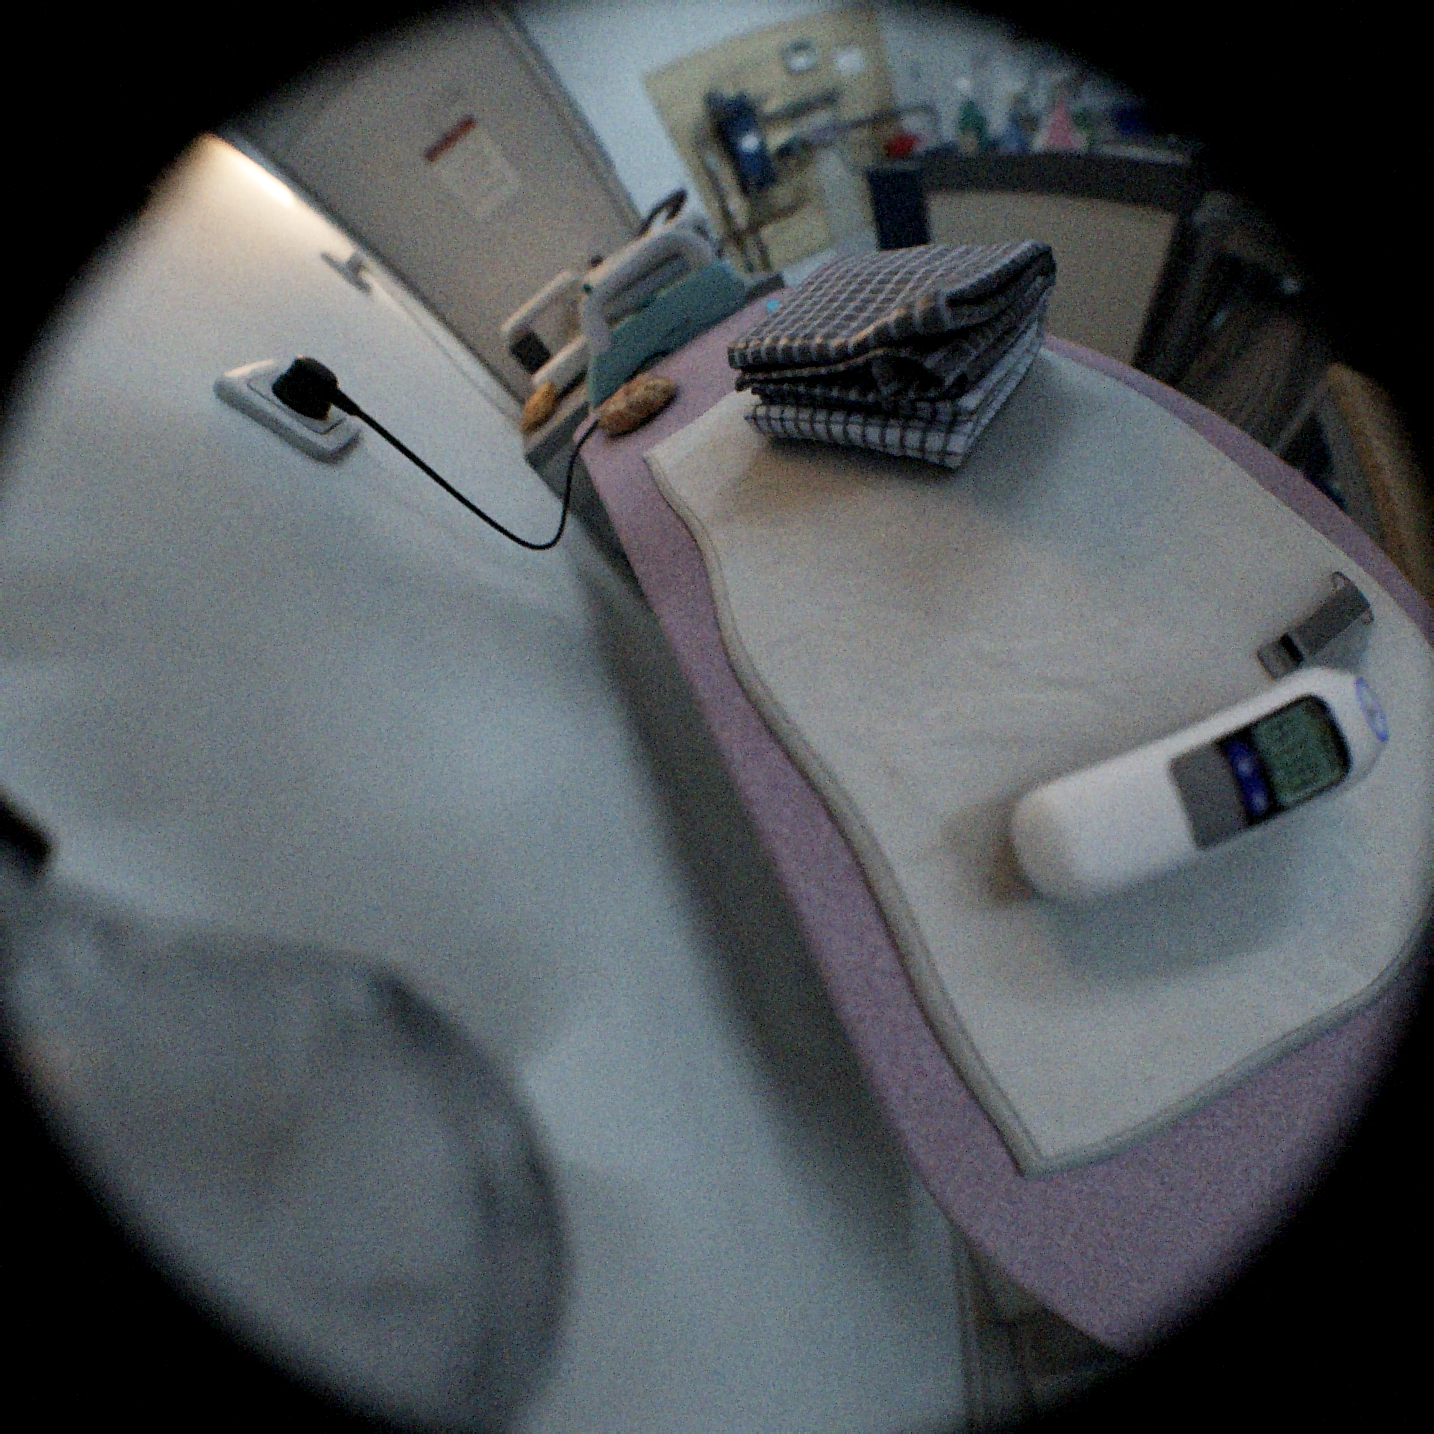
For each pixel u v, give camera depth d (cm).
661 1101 13.2
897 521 14.0
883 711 12.3
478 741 17.0
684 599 18.9
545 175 32.2
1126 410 8.9
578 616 38.0
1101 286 26.7
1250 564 5.6
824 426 15.1
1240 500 5.7
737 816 50.0
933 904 9.8
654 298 30.0
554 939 14.6
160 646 5.0
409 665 15.0
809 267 141.7
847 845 11.8
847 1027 10.1
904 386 11.1
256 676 8.0
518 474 45.2
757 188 89.7
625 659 44.3
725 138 65.9
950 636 11.8
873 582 13.9
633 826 25.8
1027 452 11.5
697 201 98.0
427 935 10.0
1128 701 8.1
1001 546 11.5
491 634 22.4
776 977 31.7
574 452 33.6
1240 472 5.5
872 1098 33.2
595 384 38.5
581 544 55.4
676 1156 11.4
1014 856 9.0
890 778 11.6
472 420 39.2
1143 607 8.2
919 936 9.7
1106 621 8.9
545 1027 11.5
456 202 30.6
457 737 15.9
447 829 13.0
